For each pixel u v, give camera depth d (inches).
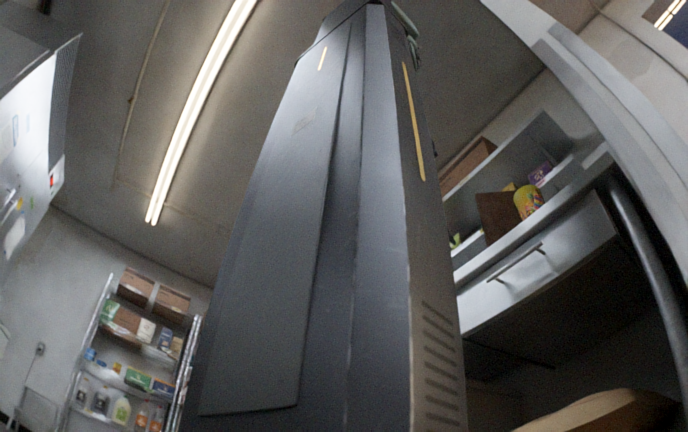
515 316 32.75
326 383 7.90
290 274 11.63
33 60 49.77
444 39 78.59
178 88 90.98
